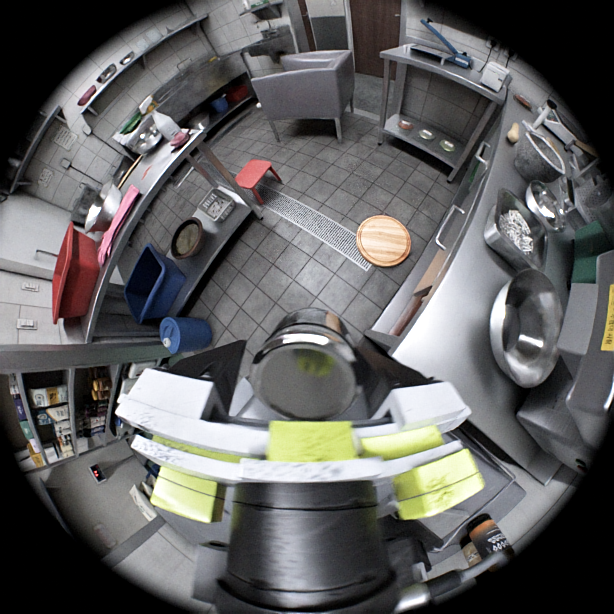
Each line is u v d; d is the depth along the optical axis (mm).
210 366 95
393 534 143
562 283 206
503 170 270
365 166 1243
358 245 1151
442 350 286
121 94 618
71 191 888
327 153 1328
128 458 1256
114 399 981
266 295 1284
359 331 1132
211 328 1354
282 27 521
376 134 1258
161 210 1718
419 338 299
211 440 52
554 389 137
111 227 537
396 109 989
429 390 80
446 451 50
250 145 1535
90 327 584
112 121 790
